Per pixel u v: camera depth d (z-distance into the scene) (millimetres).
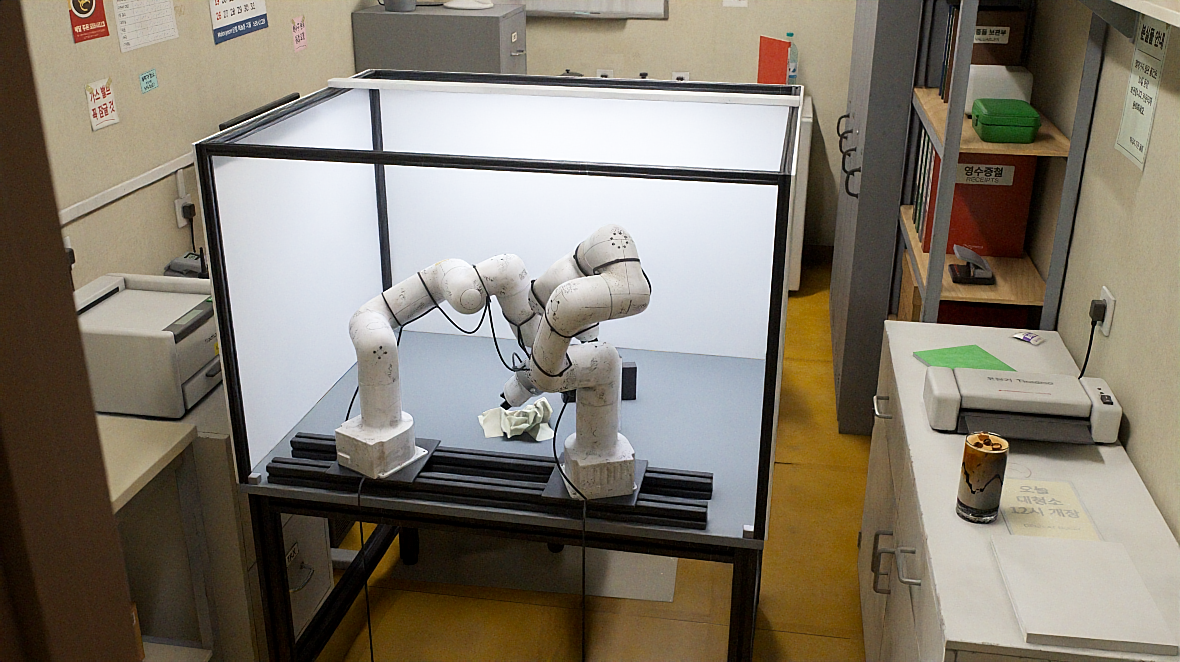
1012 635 1656
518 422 2429
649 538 2108
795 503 3540
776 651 2863
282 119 2253
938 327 2789
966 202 3078
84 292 2644
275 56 3901
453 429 2455
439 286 2220
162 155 3231
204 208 2017
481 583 3127
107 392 2484
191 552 2451
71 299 440
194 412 2528
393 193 2846
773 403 1946
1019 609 1686
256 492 2232
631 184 2718
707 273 2765
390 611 3010
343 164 2619
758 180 1806
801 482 3662
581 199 2756
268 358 2317
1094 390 2243
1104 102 2534
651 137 2665
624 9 5449
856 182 3823
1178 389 1960
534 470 2232
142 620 2644
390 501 2178
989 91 2953
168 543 2544
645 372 2742
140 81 3093
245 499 2526
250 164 2178
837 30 5328
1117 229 2372
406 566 3201
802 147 4983
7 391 389
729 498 2189
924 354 2604
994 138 2730
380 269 2905
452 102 2727
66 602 431
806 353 4654
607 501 2087
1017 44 3119
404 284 2241
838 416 3959
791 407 4180
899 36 3452
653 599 3062
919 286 2992
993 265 3050
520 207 2794
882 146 3584
